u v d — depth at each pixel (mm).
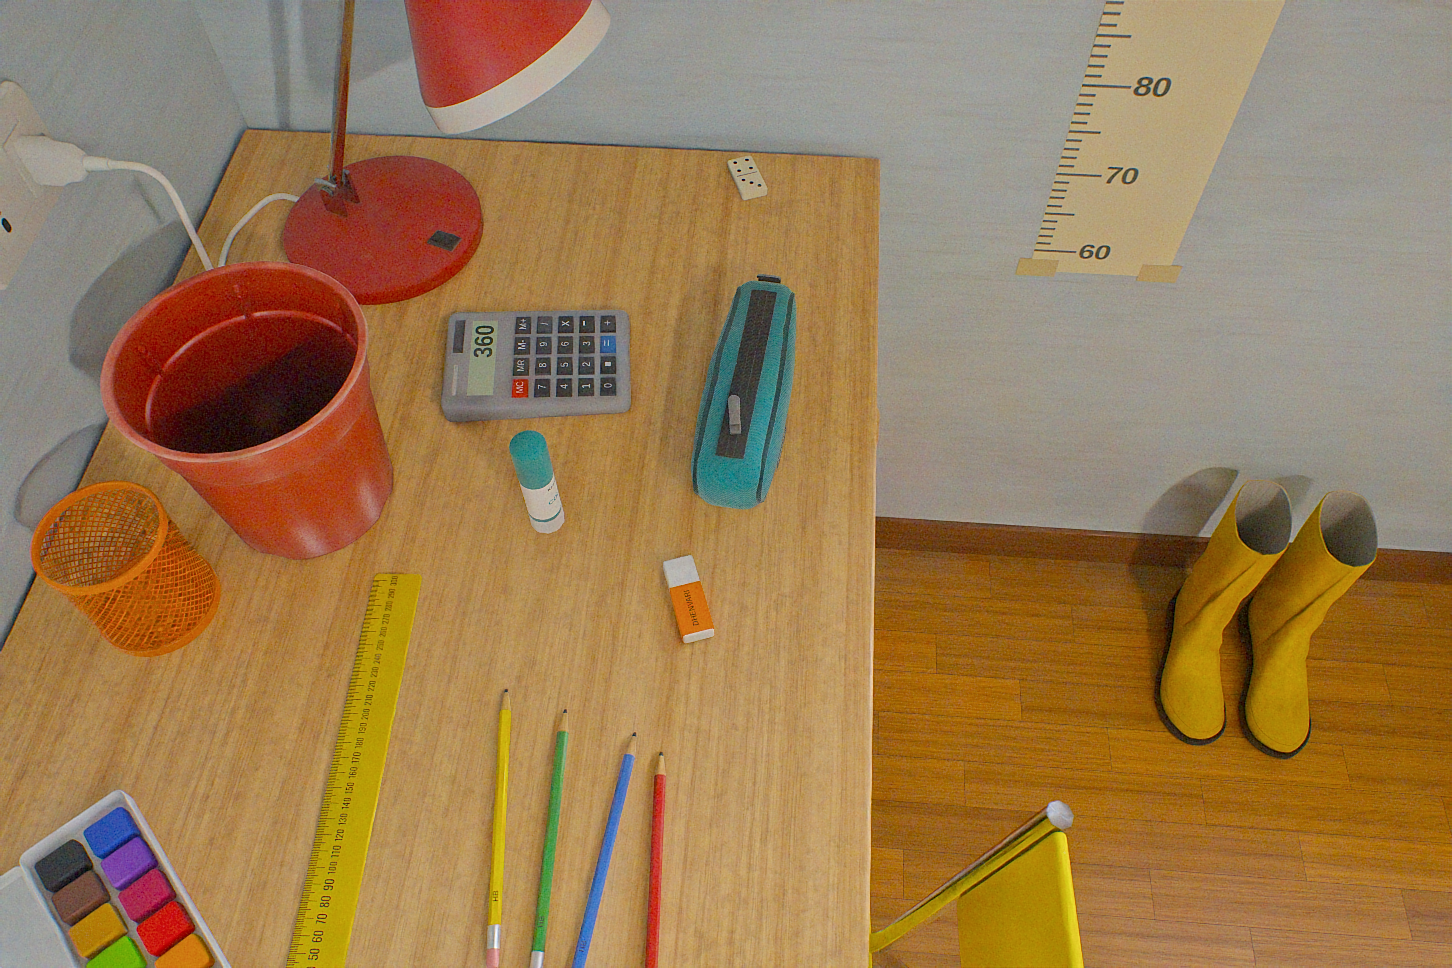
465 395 894
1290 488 1488
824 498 860
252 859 718
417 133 1119
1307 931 1380
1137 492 1524
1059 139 1063
